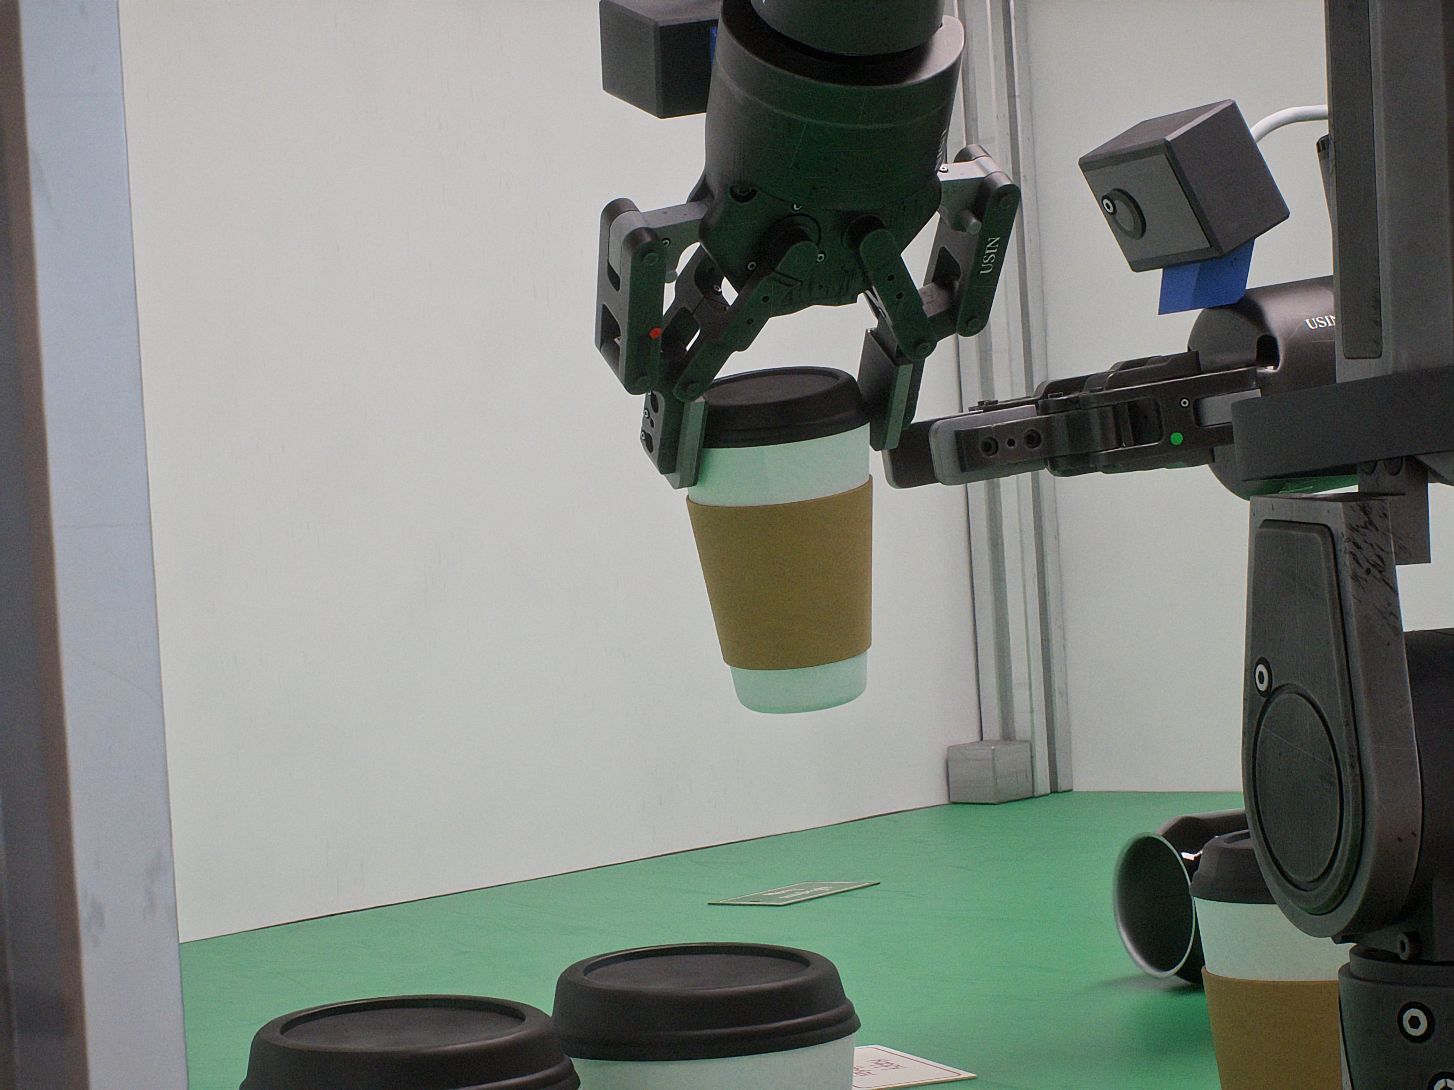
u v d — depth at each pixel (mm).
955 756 2209
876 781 2177
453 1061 668
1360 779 699
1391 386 709
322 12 1843
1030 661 2220
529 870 1936
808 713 2121
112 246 351
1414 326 708
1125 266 2211
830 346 2155
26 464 343
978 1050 1279
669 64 1145
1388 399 709
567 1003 736
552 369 1968
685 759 2042
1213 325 1262
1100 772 2241
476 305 1924
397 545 1870
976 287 1169
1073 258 2234
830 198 1087
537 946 1649
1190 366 1231
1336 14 724
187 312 1768
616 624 1999
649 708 2019
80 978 345
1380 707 697
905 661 2200
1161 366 1224
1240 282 1247
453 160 1914
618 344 1136
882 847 1987
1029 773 2218
